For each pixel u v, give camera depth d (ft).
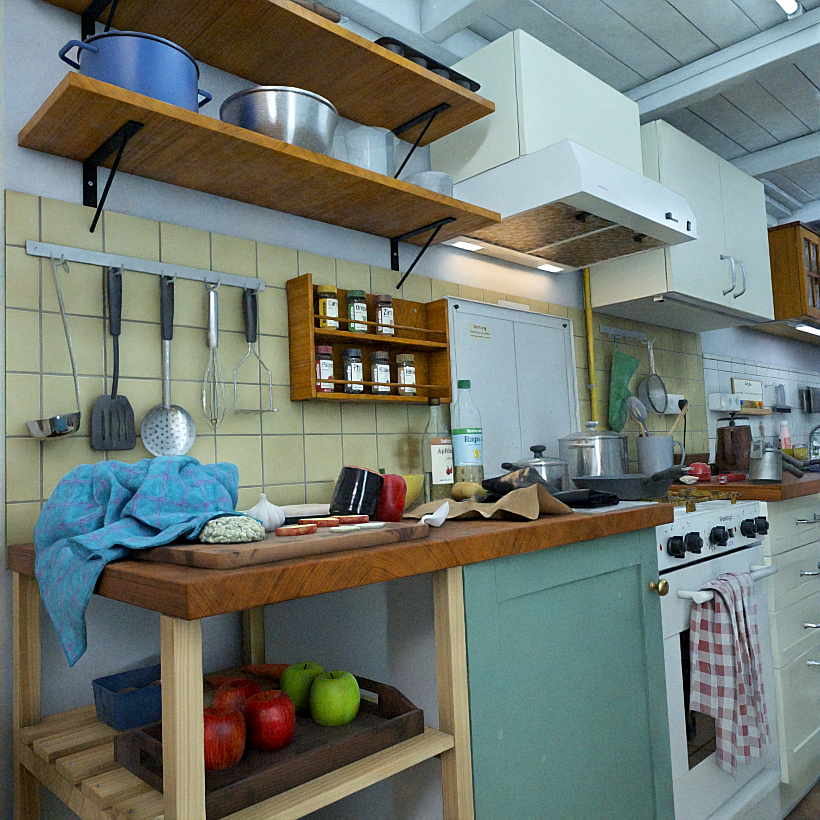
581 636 4.093
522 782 3.623
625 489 5.215
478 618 3.453
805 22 6.569
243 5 4.275
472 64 6.059
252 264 4.984
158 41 3.826
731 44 7.054
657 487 5.245
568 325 7.581
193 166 4.367
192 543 2.888
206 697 3.963
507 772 3.549
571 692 3.981
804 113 8.598
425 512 4.597
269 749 3.122
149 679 3.918
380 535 3.062
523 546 3.533
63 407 4.033
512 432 6.727
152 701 3.580
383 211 5.302
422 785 3.583
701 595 4.814
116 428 4.231
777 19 6.671
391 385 5.459
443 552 3.134
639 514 4.356
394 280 5.938
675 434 9.270
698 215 7.851
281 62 4.899
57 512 3.228
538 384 7.096
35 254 3.977
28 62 4.078
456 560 3.188
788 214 11.869
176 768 2.352
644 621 4.557
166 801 2.395
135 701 3.519
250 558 2.589
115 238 4.320
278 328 5.092
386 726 3.158
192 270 4.638
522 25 6.587
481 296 6.720
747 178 8.991
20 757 3.570
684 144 7.745
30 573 3.475
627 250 6.925
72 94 3.477
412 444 5.927
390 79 5.179
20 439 3.865
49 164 4.112
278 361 5.070
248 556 2.584
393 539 3.116
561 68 6.109
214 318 4.588
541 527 3.650
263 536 2.912
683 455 7.702
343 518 3.467
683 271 7.468
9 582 3.796
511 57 5.755
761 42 6.848
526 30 6.667
